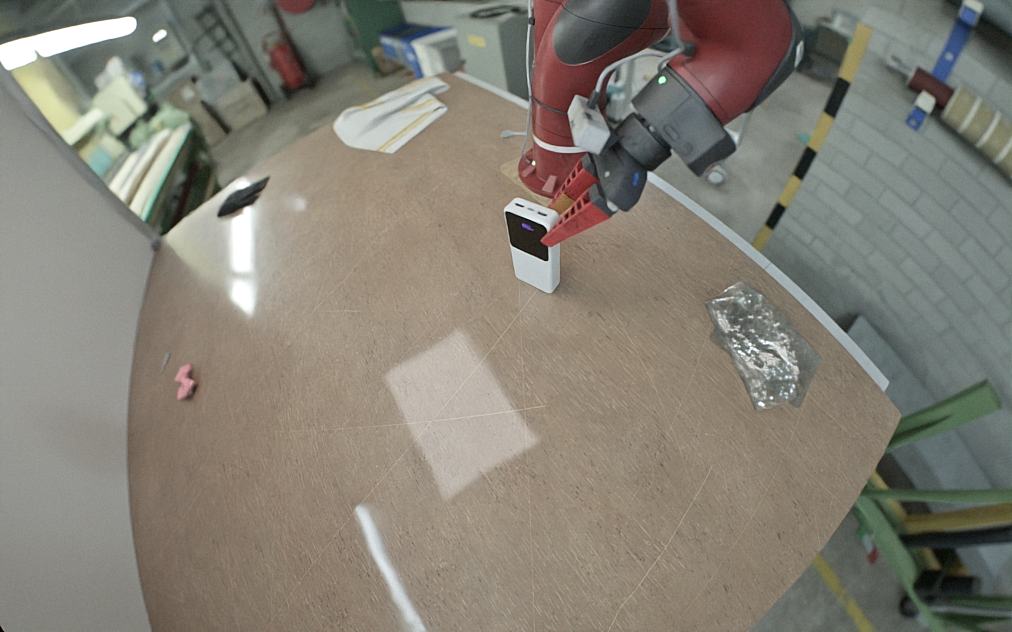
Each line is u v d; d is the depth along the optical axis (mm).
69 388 361
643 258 524
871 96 593
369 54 3393
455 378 461
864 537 634
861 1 1746
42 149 364
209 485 406
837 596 667
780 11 150
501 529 352
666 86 244
